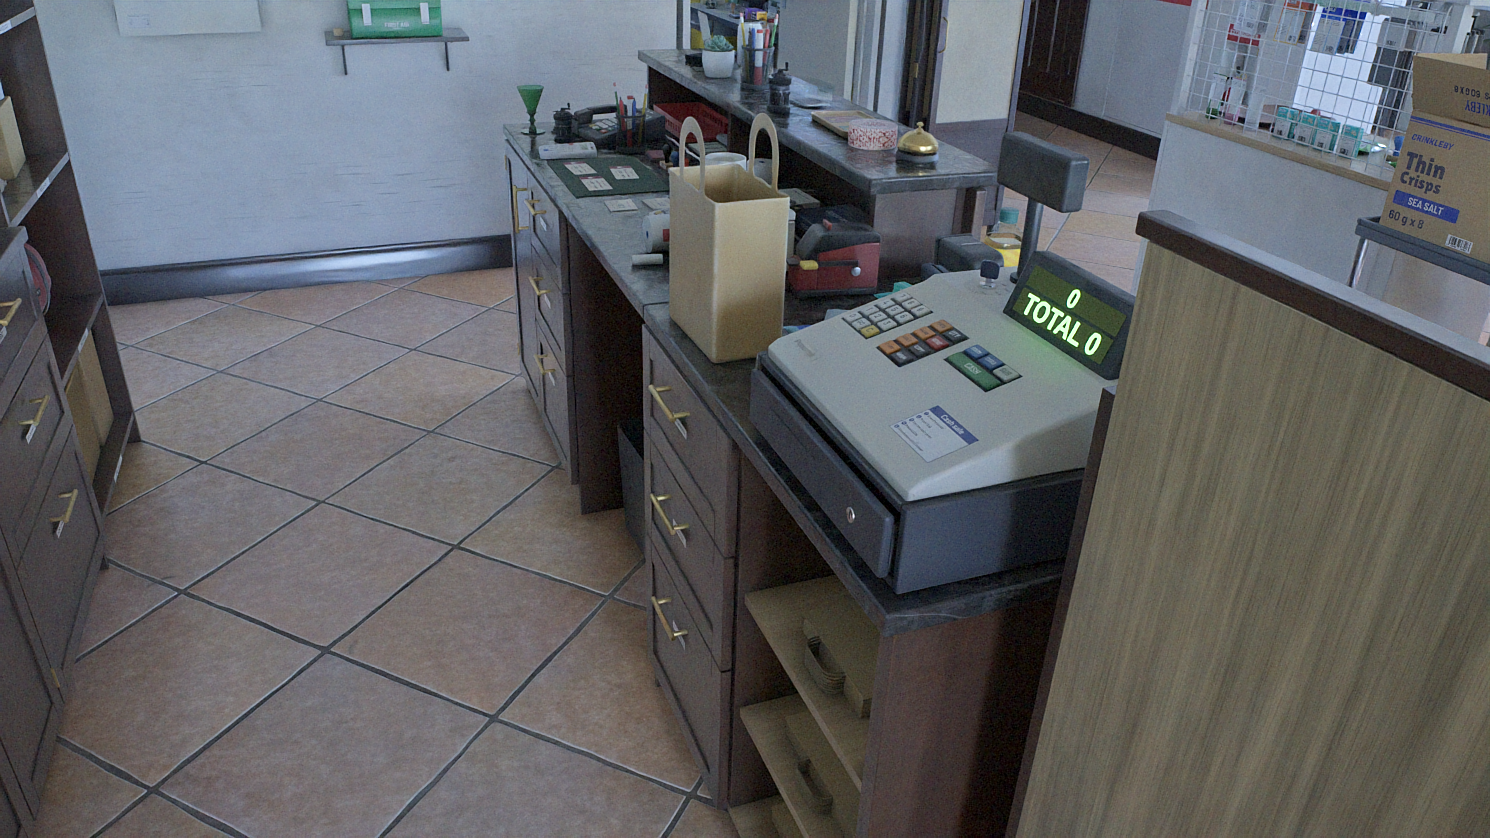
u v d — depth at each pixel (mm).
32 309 2126
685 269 1655
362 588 2459
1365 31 5639
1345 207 2825
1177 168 3393
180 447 3010
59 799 1859
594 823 1877
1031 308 1251
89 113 3648
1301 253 2984
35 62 2520
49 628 1950
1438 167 2300
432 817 1873
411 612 2389
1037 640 1196
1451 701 639
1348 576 701
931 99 4468
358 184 4102
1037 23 7657
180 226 3928
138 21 3476
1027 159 1326
